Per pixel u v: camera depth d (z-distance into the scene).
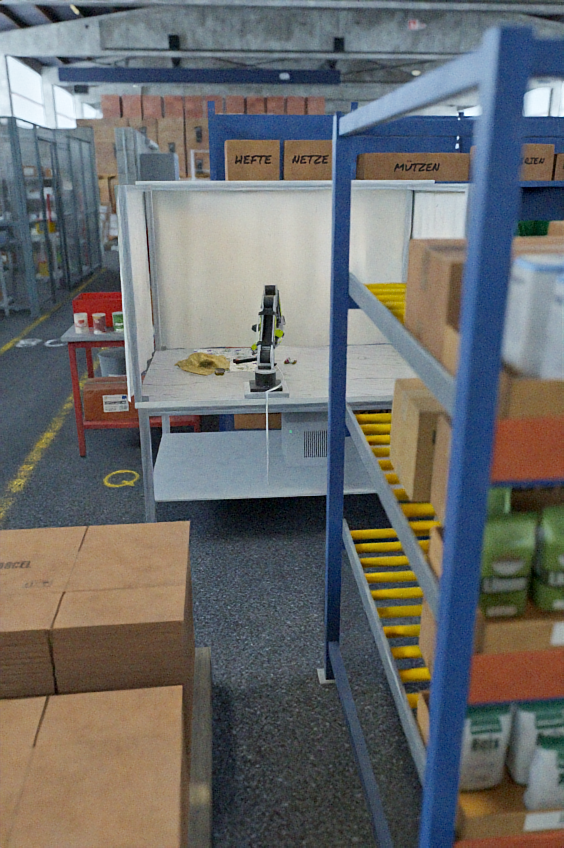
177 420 4.280
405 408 1.548
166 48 28.105
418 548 1.330
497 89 0.781
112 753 1.398
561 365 0.960
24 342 7.328
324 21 28.368
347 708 1.983
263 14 28.067
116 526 2.038
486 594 1.142
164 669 1.637
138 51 27.921
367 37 28.719
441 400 1.141
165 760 1.380
